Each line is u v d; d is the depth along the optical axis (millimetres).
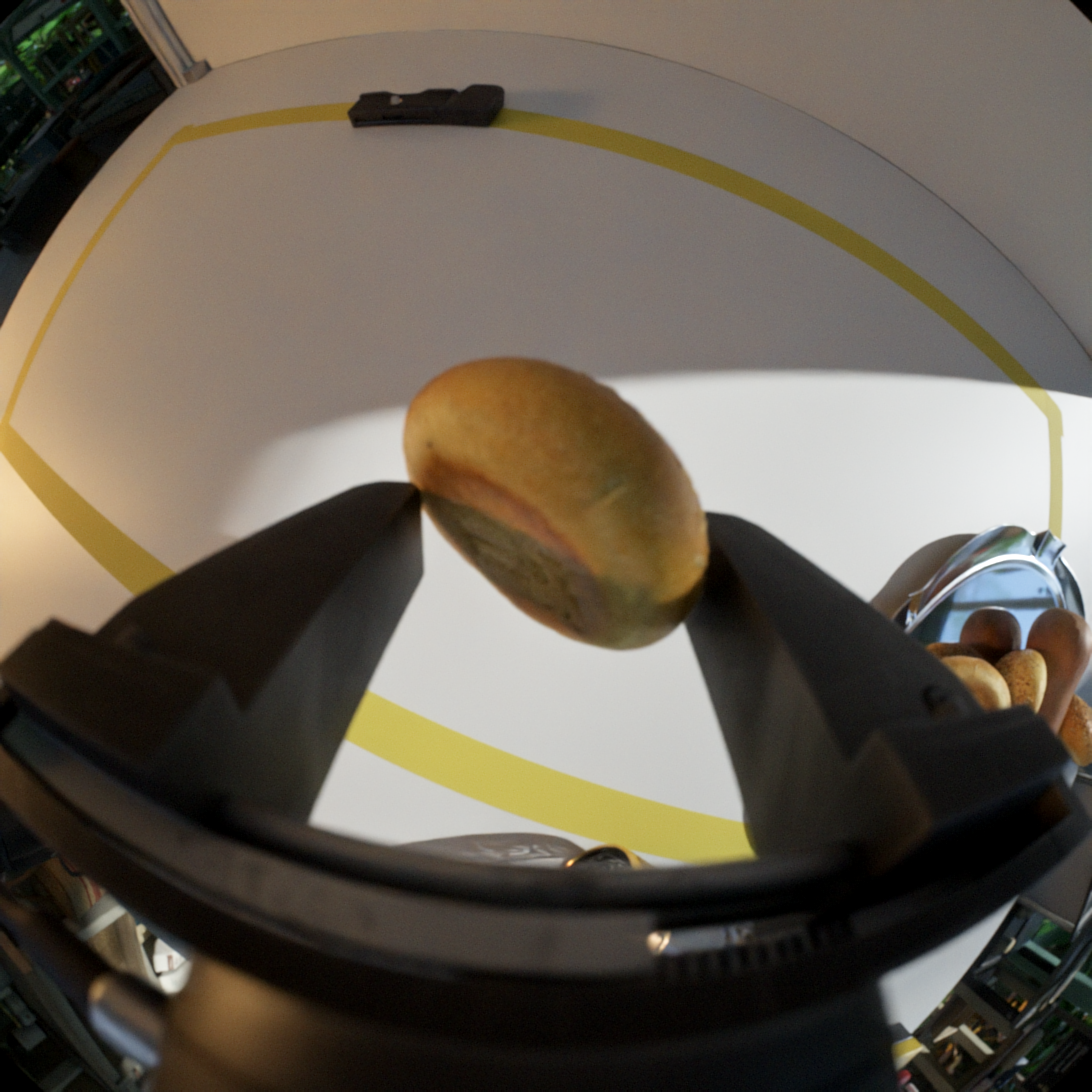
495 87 212
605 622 87
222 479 202
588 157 223
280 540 70
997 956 434
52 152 1081
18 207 793
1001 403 210
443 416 74
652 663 194
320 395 206
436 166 222
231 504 200
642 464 67
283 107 238
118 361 211
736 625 73
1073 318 209
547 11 215
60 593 194
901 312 215
